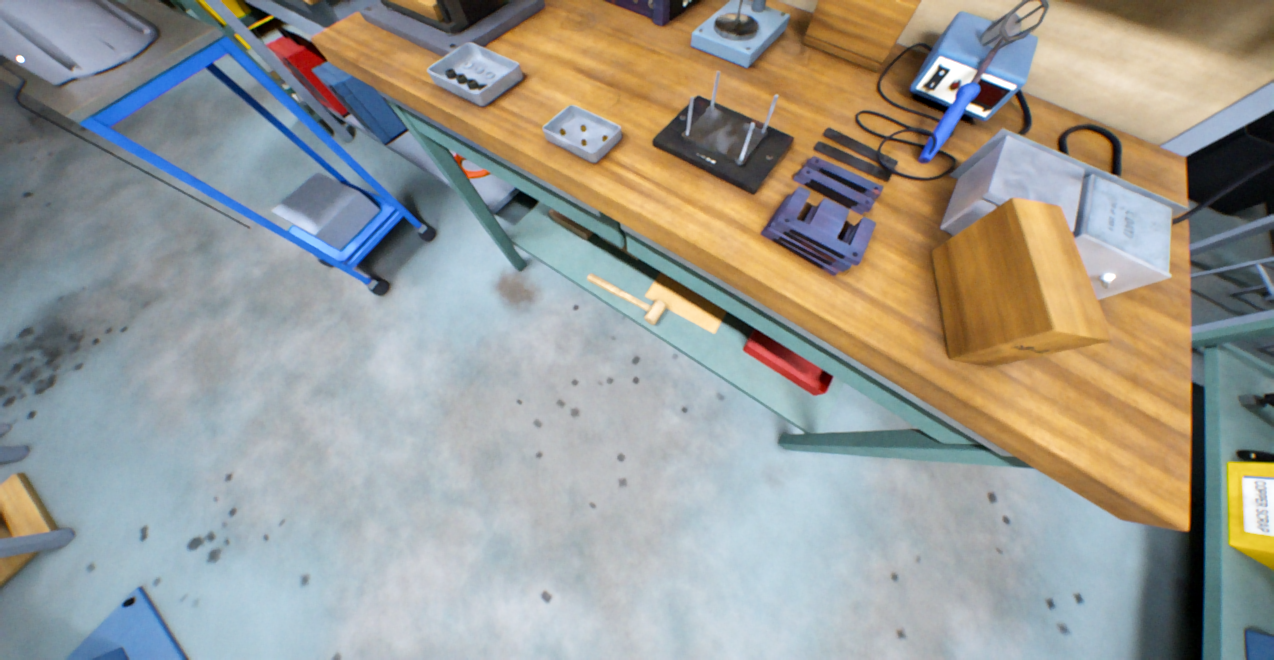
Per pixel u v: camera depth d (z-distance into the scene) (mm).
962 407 301
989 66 377
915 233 362
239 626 871
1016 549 953
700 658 861
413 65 482
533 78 466
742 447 1073
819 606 905
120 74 573
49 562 919
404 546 956
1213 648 727
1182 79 379
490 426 1094
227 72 1877
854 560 948
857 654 861
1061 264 239
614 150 408
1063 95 451
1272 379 976
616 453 1065
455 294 1282
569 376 1161
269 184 1515
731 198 378
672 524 988
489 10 502
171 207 1464
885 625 886
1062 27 405
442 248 1366
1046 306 227
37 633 853
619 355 1190
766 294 352
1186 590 905
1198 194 1480
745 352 1000
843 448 716
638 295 1080
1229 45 343
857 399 1132
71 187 1519
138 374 1151
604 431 1091
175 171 667
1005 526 977
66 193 1504
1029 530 972
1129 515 276
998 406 288
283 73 1296
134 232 1408
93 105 548
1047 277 235
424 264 1336
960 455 439
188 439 1065
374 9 520
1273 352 1201
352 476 1028
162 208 1462
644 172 393
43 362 1166
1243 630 730
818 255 333
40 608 875
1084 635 869
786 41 508
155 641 844
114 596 891
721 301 507
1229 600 753
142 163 1580
